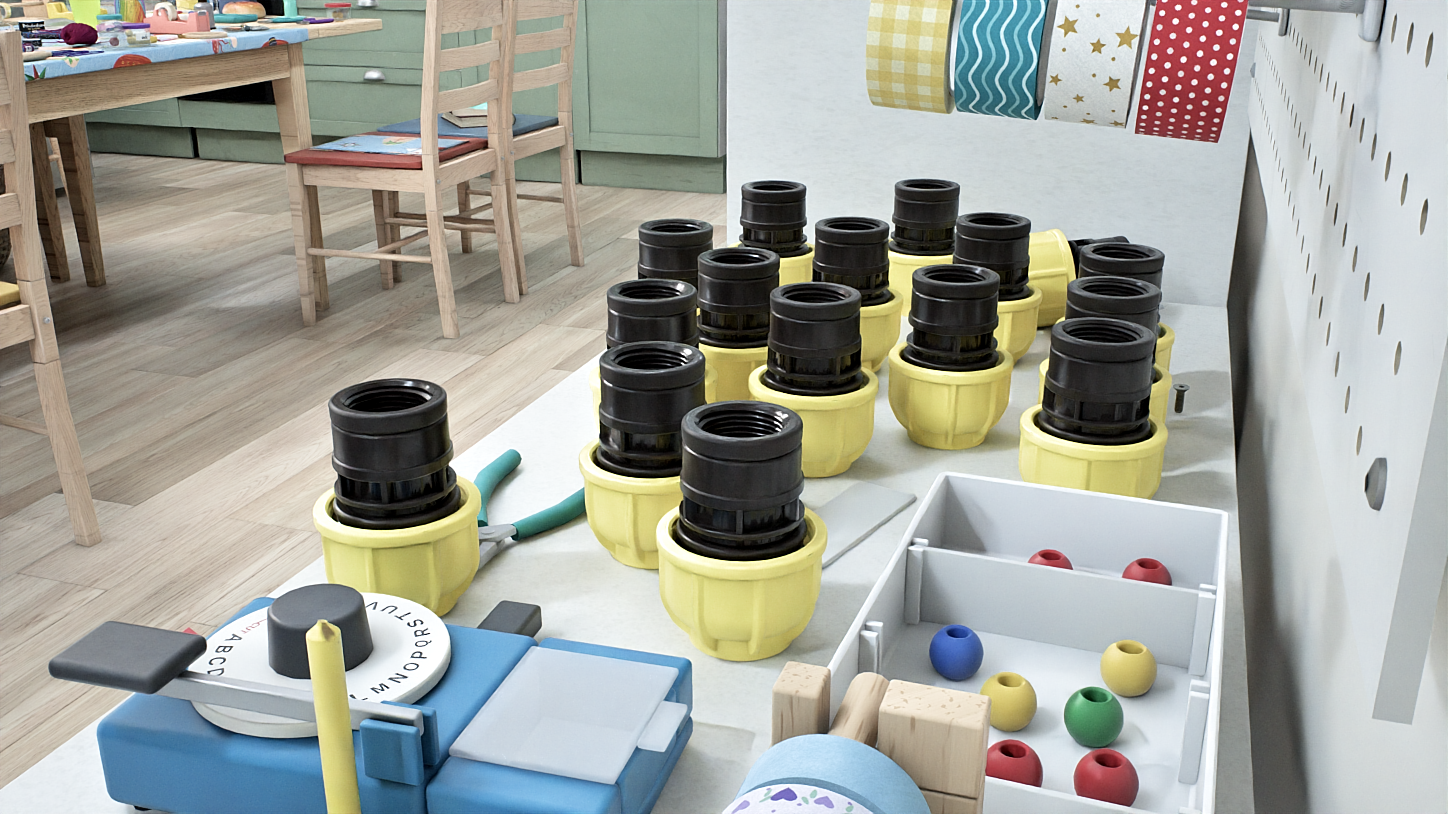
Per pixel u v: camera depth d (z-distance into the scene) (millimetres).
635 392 552
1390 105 278
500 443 721
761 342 730
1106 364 585
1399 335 237
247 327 3514
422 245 4378
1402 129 260
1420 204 232
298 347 3352
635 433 557
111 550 2284
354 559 516
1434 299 210
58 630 2029
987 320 689
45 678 1902
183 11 3733
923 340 700
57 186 5138
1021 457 633
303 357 3276
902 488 664
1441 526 207
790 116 1041
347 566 518
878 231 795
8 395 3020
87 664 394
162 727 411
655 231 792
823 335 648
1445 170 214
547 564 587
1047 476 607
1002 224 838
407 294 3816
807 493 658
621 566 585
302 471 2606
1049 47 348
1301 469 584
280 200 5068
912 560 520
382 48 5378
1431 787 286
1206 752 389
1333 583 456
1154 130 323
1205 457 701
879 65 330
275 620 425
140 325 3532
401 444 508
